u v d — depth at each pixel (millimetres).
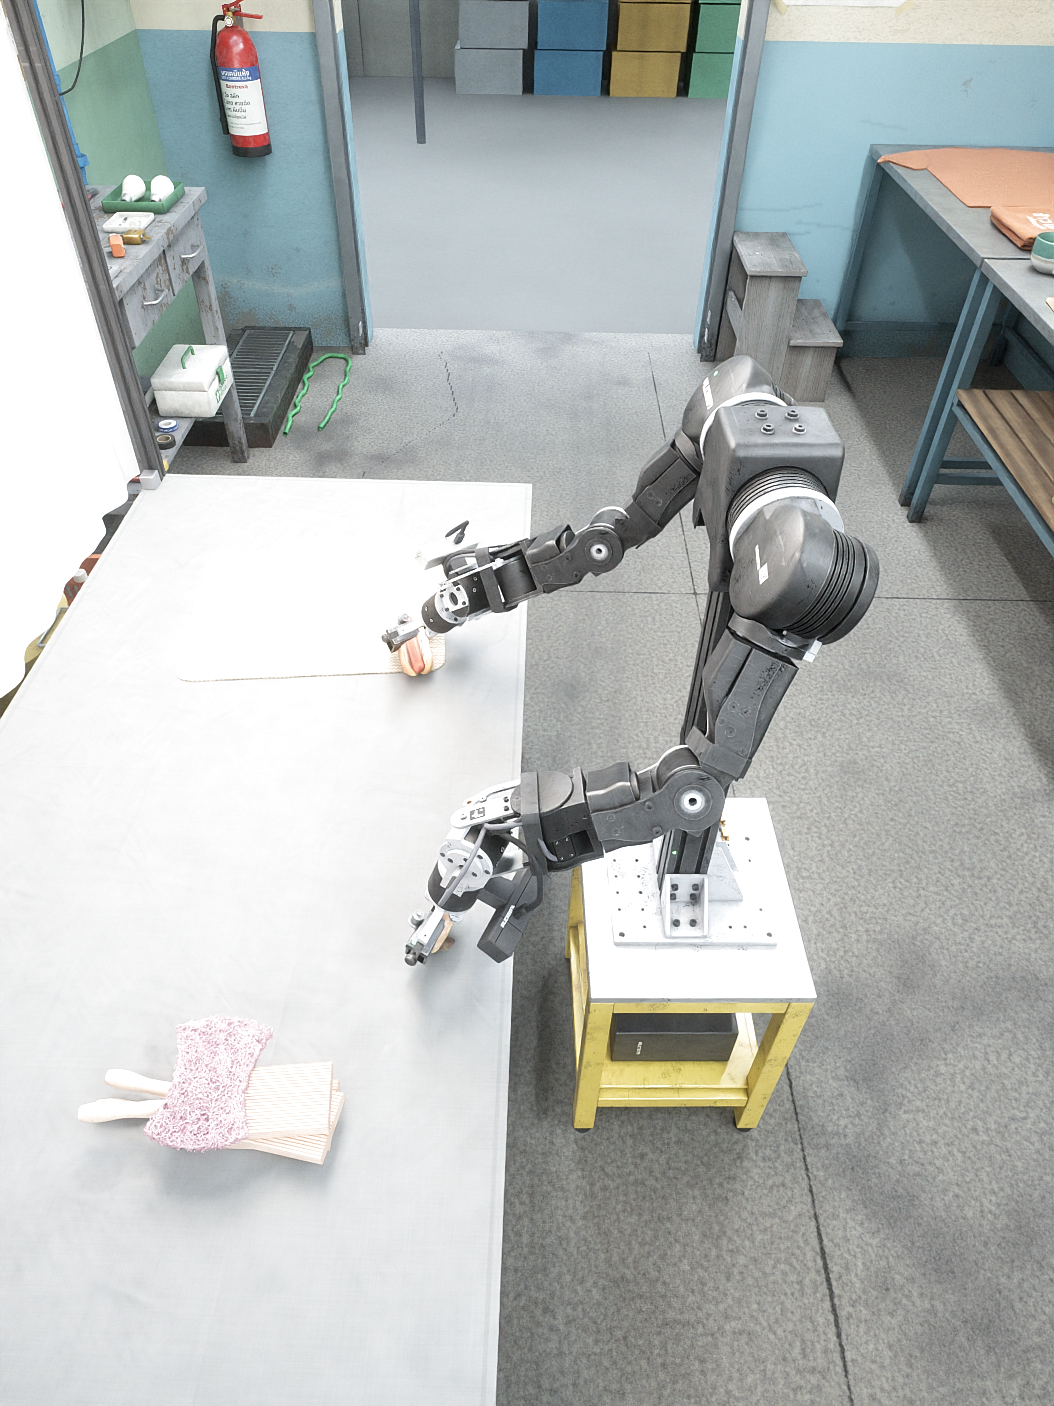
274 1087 902
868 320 3861
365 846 1173
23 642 1431
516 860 933
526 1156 1590
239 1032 931
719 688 832
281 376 3531
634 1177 1567
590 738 2309
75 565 1579
